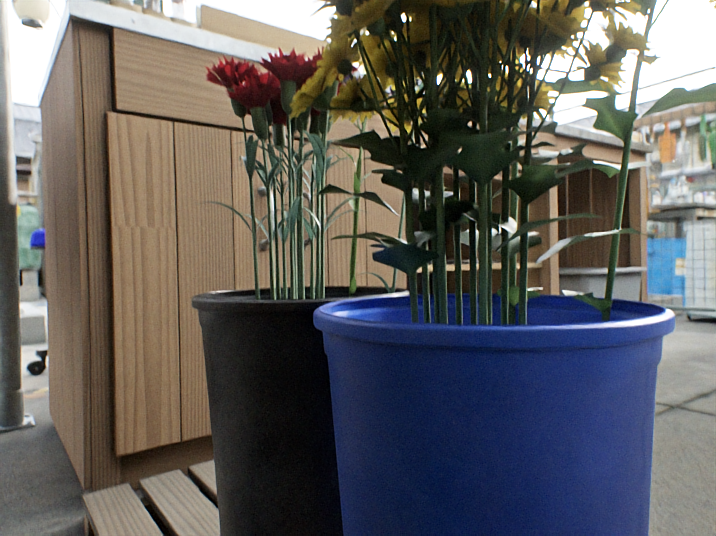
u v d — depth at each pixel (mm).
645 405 279
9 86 1320
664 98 370
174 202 933
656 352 282
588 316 401
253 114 508
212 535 683
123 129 882
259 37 1366
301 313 443
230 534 491
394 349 268
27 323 2728
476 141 266
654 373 289
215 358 482
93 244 870
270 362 450
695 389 1546
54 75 1053
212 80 526
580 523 259
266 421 456
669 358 2008
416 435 267
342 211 1156
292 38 1426
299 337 447
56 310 1148
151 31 908
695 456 1038
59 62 985
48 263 1262
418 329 253
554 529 256
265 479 461
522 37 363
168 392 926
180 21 984
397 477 276
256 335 451
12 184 1319
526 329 241
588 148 1811
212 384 493
